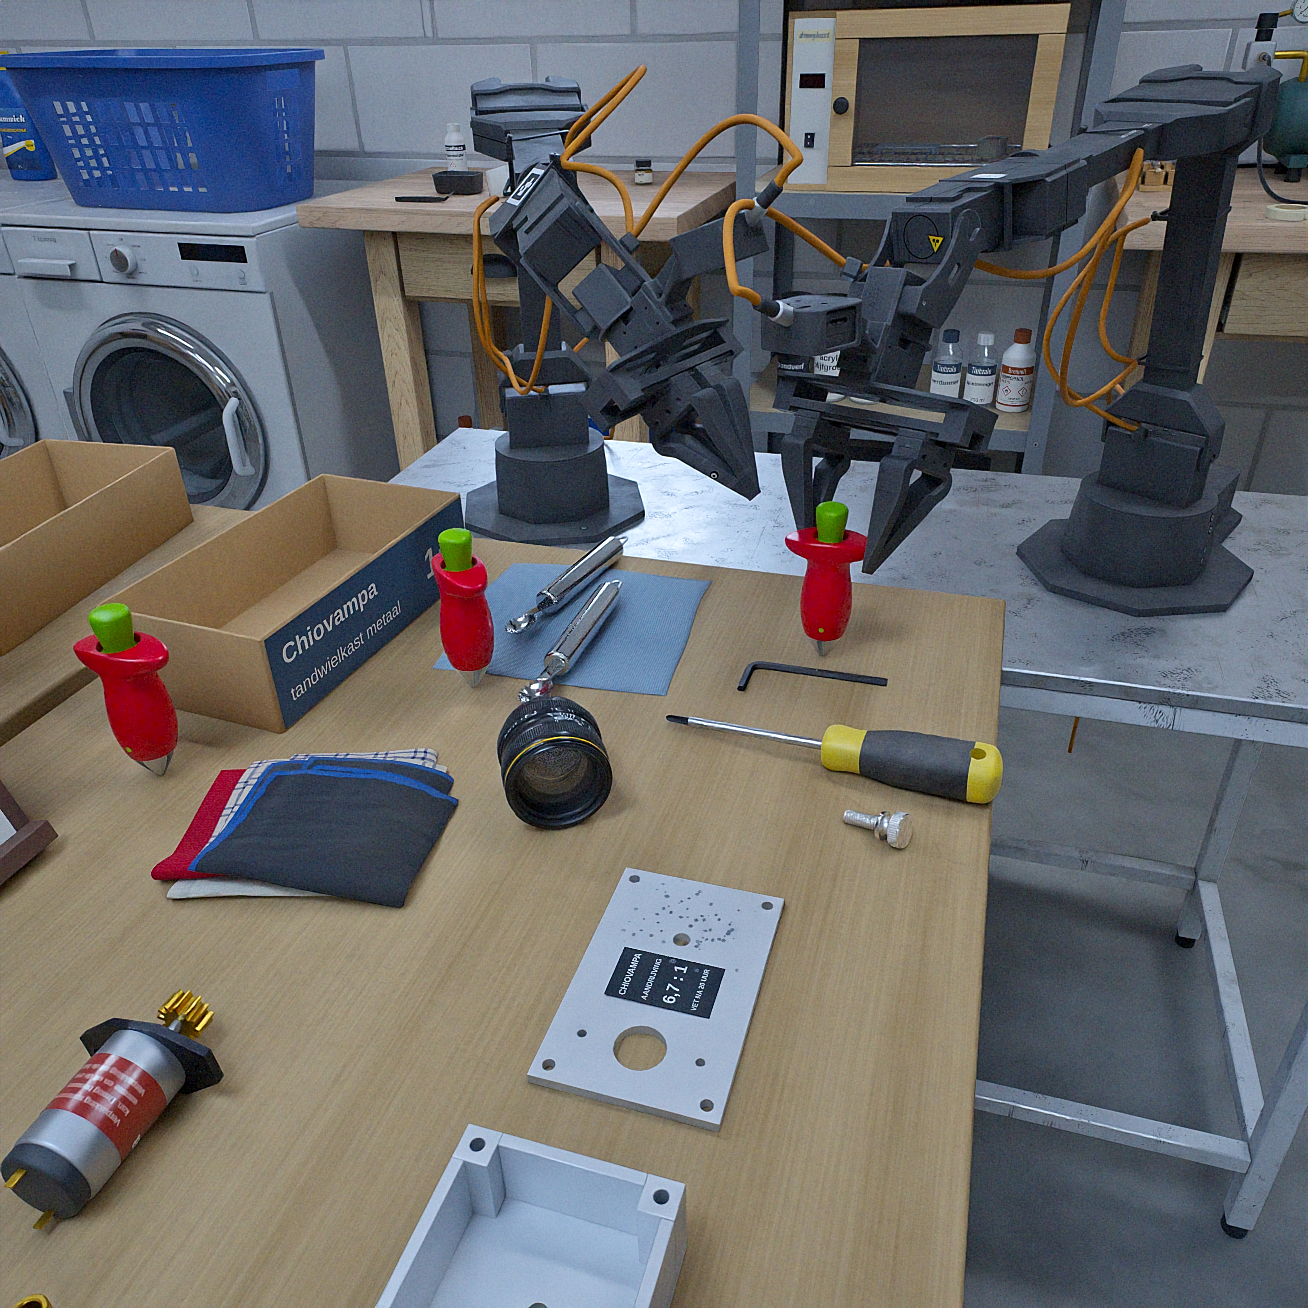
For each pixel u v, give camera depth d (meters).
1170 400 0.979
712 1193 0.414
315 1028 0.485
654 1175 0.380
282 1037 0.482
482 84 0.960
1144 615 1.002
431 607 0.824
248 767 0.648
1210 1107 1.343
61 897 0.562
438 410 2.799
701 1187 0.416
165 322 2.176
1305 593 1.035
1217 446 0.990
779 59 2.160
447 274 2.061
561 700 0.603
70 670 0.756
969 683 0.716
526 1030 0.481
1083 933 1.591
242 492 2.300
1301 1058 1.052
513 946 0.524
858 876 0.561
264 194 2.153
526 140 0.866
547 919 0.539
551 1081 0.453
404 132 2.459
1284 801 1.840
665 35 2.201
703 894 0.545
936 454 0.660
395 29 2.354
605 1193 0.387
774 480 1.310
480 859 0.579
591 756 0.581
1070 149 0.748
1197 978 1.516
